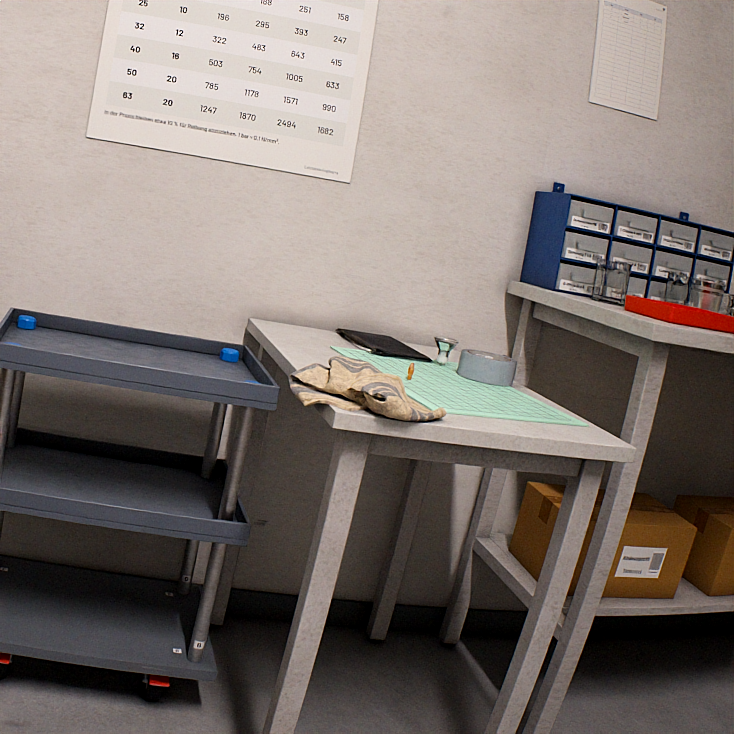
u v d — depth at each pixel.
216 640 1.866
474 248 1.937
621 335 1.485
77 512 1.487
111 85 1.897
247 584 2.001
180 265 1.935
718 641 1.954
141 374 1.467
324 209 1.927
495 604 2.015
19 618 1.607
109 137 1.907
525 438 1.175
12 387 1.500
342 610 1.997
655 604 1.556
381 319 1.949
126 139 1.907
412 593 2.008
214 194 1.922
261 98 1.902
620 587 1.587
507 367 1.531
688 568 1.698
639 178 1.926
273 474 1.977
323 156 1.914
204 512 1.601
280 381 1.959
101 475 1.716
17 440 1.835
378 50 1.898
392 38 1.896
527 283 1.906
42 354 1.463
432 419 1.185
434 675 1.791
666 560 1.579
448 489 1.986
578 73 1.904
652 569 1.581
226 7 1.885
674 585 1.582
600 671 1.819
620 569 1.584
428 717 1.610
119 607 1.719
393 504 1.987
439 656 1.884
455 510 1.991
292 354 1.554
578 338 1.958
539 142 1.918
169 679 1.675
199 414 1.964
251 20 1.887
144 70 1.895
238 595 1.990
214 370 1.670
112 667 1.513
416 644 1.938
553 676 1.423
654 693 1.691
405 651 1.899
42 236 1.927
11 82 1.898
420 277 1.942
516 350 1.888
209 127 1.907
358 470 1.207
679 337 1.329
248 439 1.509
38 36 1.890
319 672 1.770
